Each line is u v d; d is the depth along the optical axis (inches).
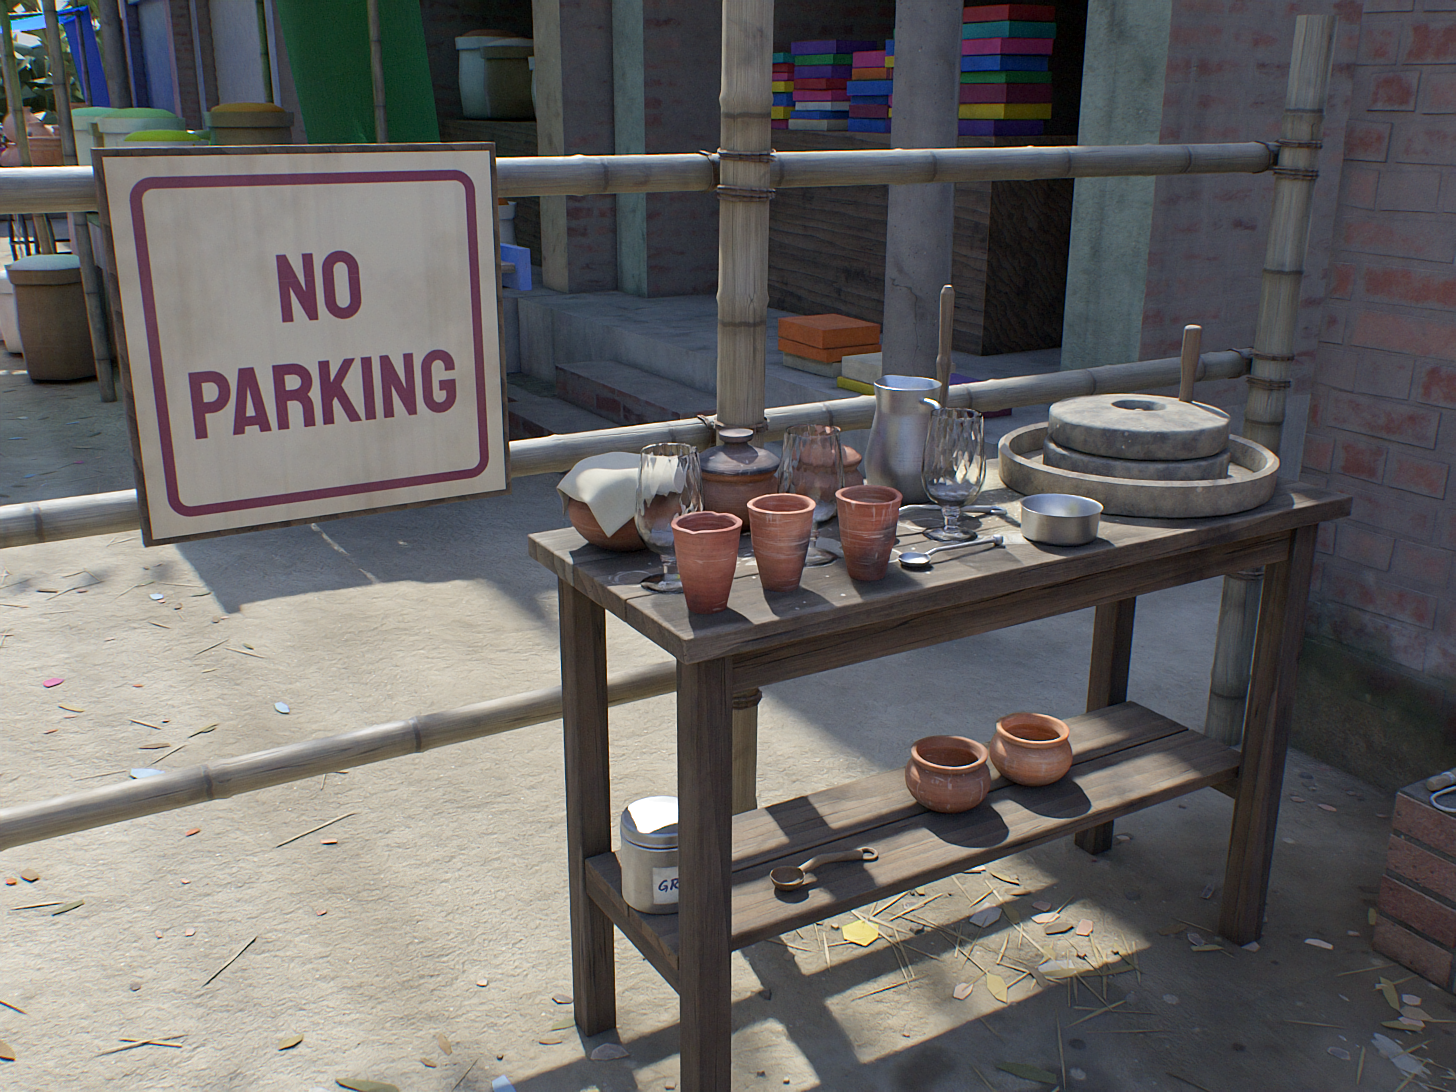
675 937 70.12
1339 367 108.38
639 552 71.11
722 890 66.00
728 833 65.24
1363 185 104.24
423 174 71.09
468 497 77.26
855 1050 80.48
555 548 71.60
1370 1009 84.17
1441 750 105.75
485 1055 80.02
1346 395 108.21
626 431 84.24
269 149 67.04
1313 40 101.31
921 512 77.95
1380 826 105.45
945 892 96.57
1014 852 79.47
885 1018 83.29
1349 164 105.03
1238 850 89.17
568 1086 77.51
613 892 74.46
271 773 77.86
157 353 66.85
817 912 72.67
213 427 69.12
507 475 78.12
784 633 62.23
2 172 63.76
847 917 93.60
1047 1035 81.78
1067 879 98.21
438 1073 78.53
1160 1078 78.21
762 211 80.81
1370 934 91.75
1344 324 107.42
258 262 68.11
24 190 64.03
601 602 66.75
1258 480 77.70
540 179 76.60
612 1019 82.07
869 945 90.50
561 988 86.07
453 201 72.27
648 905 71.94
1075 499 74.69
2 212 64.21
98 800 73.61
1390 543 106.88
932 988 86.12
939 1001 84.87
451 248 72.88
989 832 80.24
